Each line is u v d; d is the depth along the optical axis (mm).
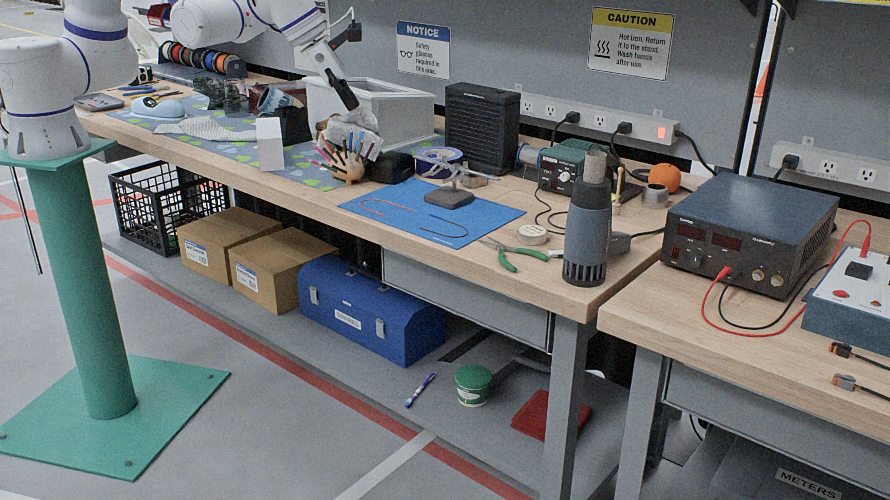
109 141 2012
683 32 1699
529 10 1942
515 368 2193
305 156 1951
